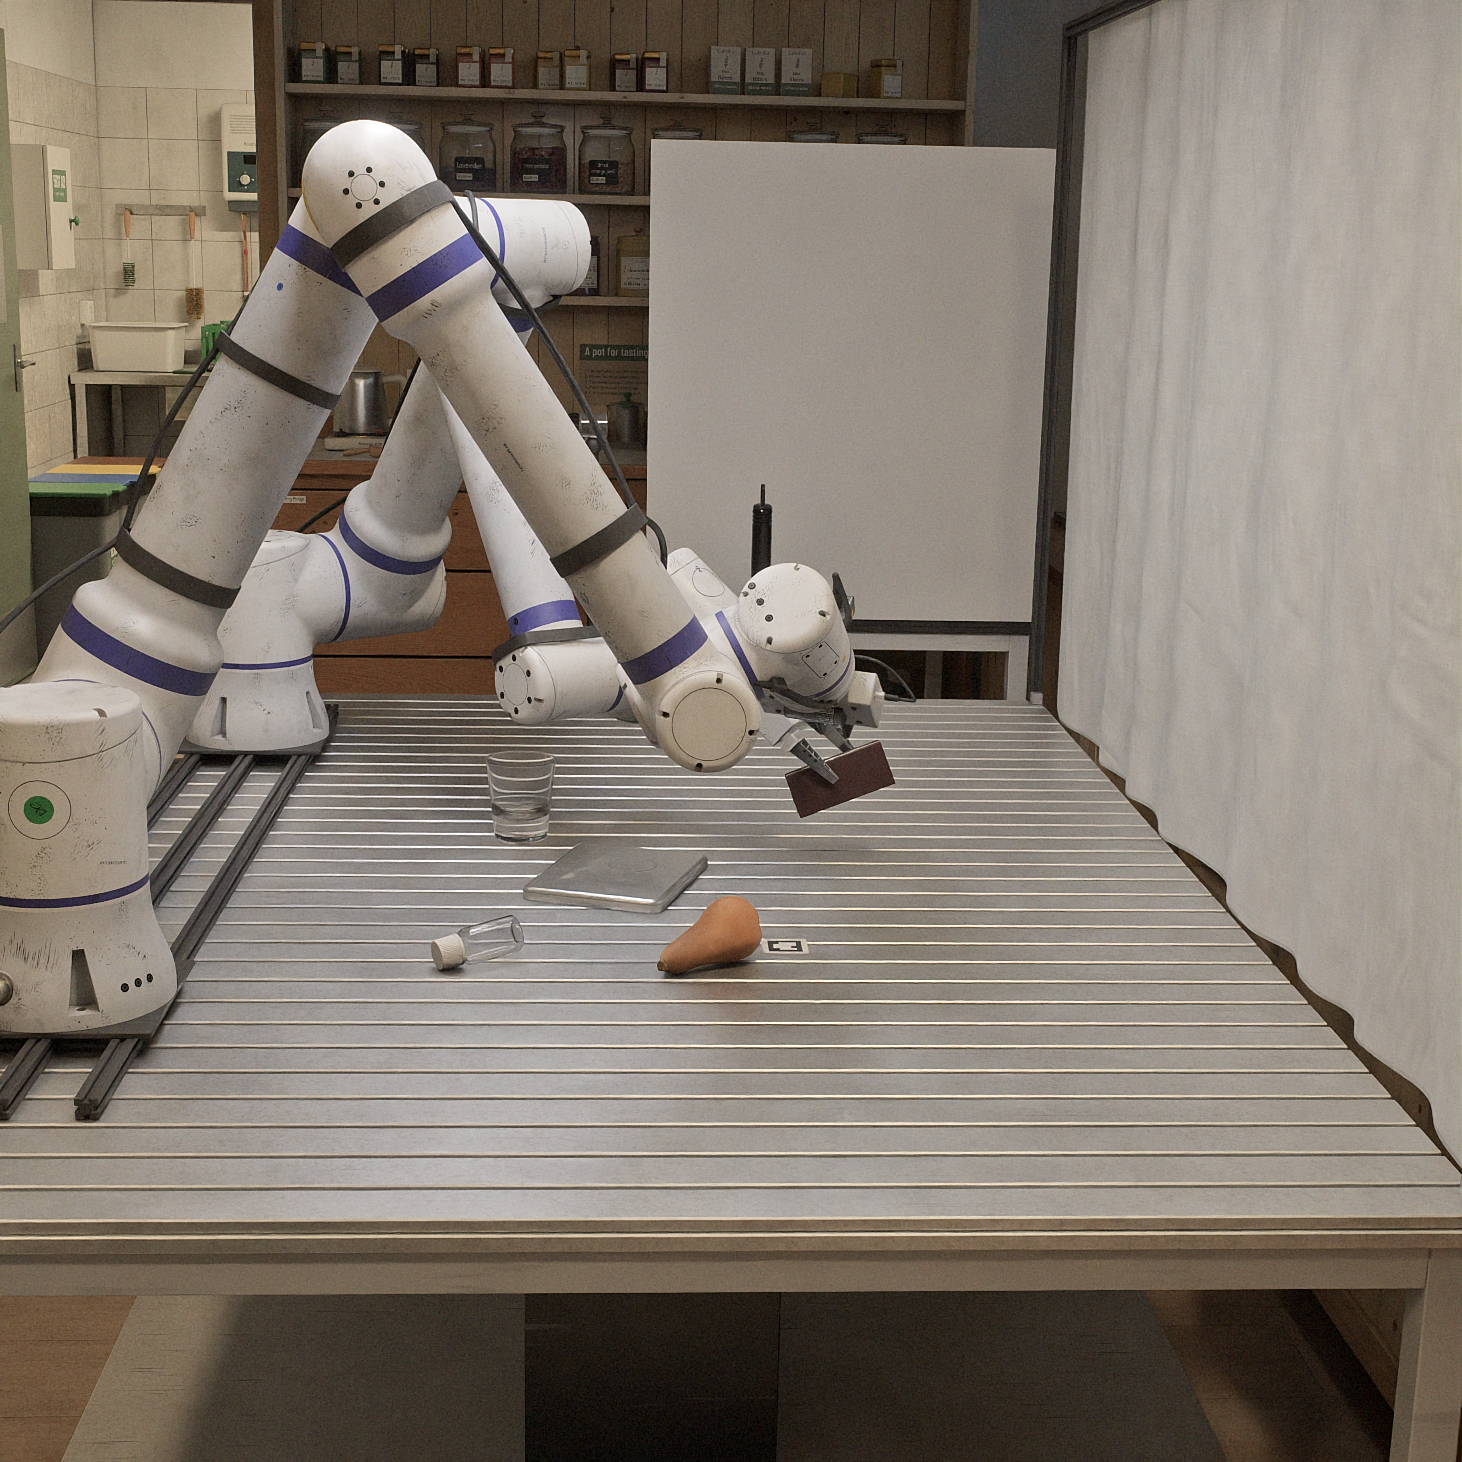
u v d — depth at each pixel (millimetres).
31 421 7625
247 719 2934
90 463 7858
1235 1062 1959
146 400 8861
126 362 8262
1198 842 2607
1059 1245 1641
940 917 2362
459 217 1996
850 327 3864
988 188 3818
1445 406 1822
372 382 5569
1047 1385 2348
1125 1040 2008
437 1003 2075
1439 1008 1857
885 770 2502
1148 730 2837
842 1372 2365
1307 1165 1742
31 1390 2726
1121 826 2755
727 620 2147
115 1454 2177
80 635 2050
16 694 1940
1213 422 2521
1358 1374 2836
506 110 5664
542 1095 1850
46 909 1893
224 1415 2253
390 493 2941
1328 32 2114
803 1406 2295
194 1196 1643
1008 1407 2302
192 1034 1972
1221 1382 2808
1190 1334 2930
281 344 2012
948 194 3818
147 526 2054
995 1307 2517
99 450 8673
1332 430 2132
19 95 7439
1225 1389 2791
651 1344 2142
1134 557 2938
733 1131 1784
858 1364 2383
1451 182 1806
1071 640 3279
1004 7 5702
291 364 2017
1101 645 3163
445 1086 1865
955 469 3930
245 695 2937
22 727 1855
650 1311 2134
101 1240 1599
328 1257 1623
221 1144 1737
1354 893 2072
